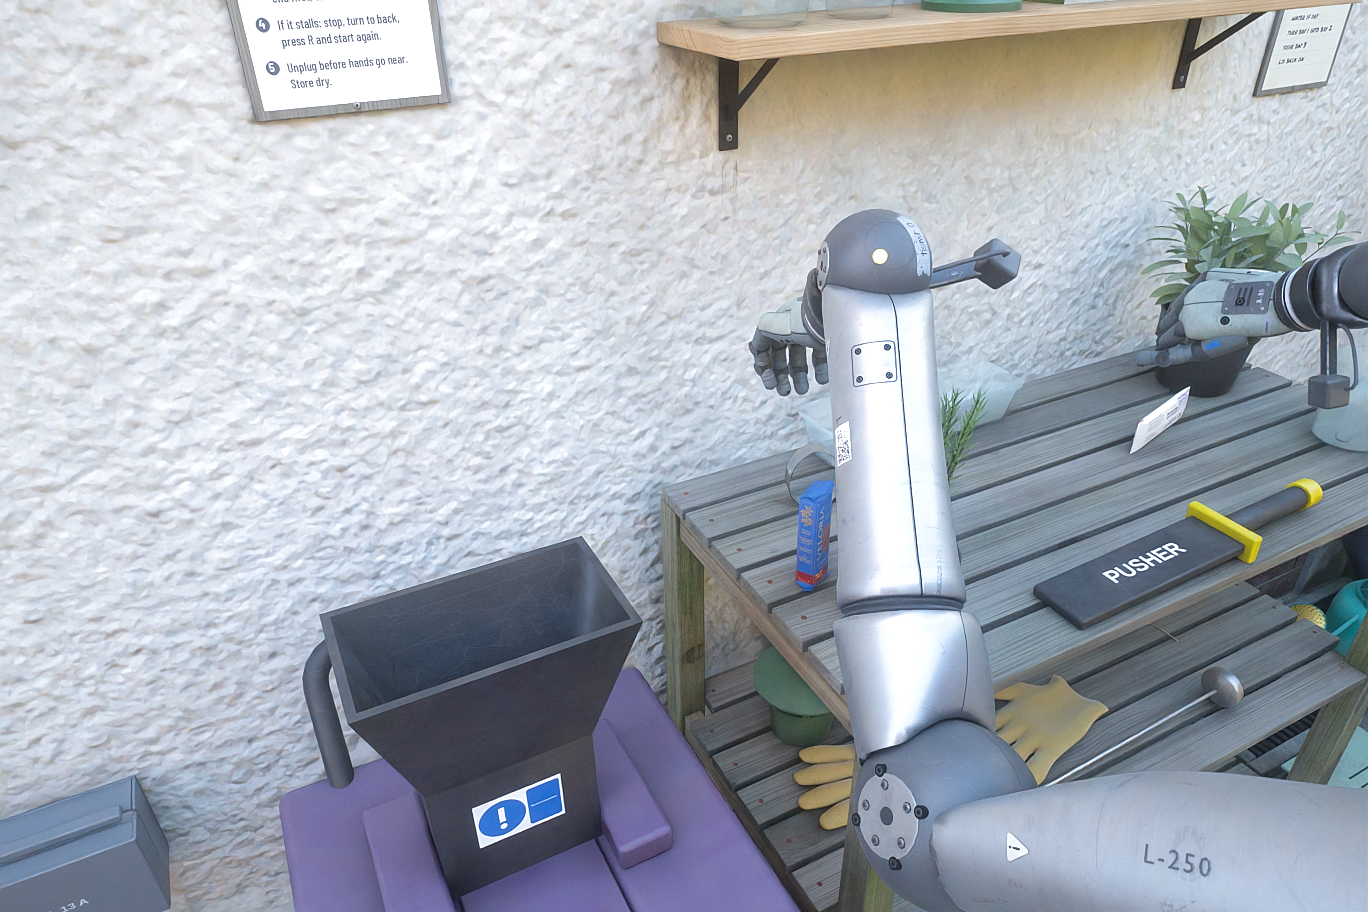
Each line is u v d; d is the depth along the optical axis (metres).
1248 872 0.318
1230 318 0.874
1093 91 1.175
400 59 0.786
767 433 1.189
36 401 0.785
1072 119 1.180
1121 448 1.155
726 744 1.195
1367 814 0.306
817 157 1.031
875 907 0.899
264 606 0.973
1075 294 1.341
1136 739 1.188
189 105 0.737
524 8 0.819
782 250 1.067
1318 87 1.378
